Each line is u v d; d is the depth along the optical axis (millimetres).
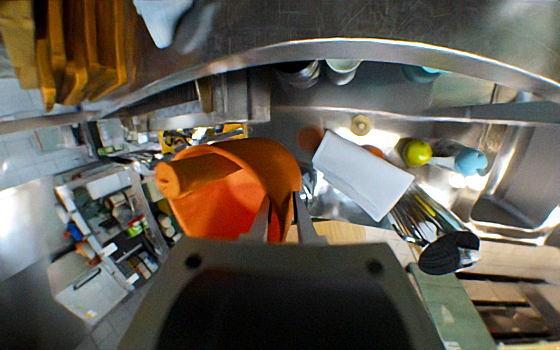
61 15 65
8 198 408
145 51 152
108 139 996
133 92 193
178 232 1514
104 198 1154
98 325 945
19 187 476
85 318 603
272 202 94
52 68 90
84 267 711
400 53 85
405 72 261
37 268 553
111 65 159
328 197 469
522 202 264
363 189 310
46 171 1139
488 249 862
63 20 75
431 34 61
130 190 998
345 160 336
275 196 95
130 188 981
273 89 398
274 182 103
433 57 74
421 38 65
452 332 590
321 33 90
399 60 96
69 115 293
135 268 1447
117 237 1937
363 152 300
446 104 246
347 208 459
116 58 159
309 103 380
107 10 117
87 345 733
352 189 333
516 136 286
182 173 66
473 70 67
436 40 61
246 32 107
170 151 645
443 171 303
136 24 138
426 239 199
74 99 192
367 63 287
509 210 307
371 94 314
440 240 249
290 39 99
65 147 1342
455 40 55
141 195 1037
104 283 793
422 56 78
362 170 311
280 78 378
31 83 106
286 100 399
